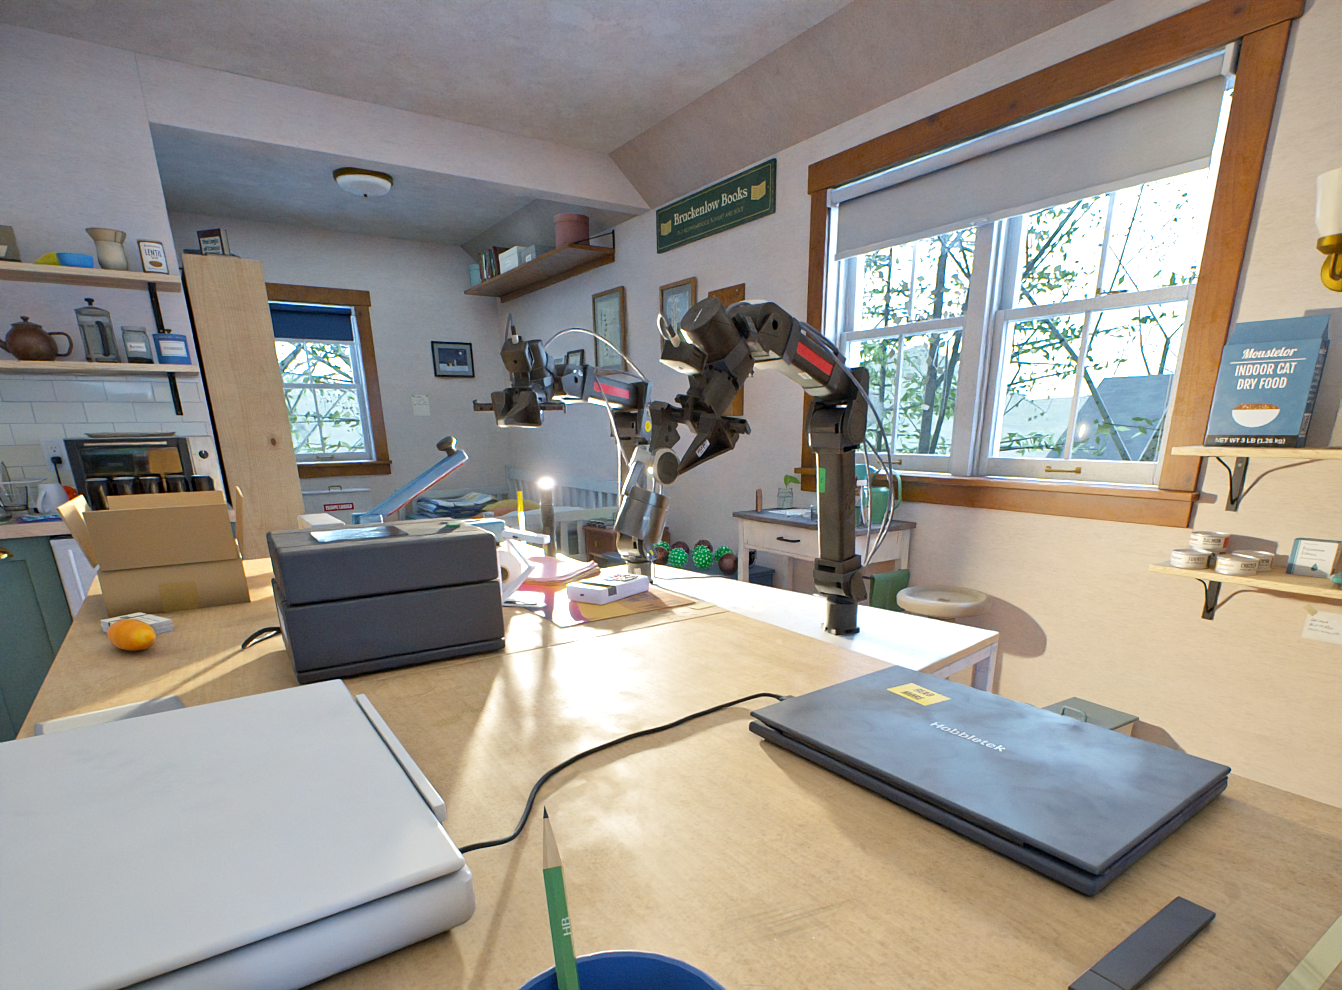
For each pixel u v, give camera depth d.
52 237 2.541
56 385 2.635
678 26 2.426
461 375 5.581
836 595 1.305
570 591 1.159
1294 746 1.906
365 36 2.463
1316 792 1.885
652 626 1.027
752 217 3.152
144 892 0.375
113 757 0.529
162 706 0.748
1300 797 0.544
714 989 0.236
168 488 2.472
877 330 2.836
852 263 2.924
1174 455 1.994
